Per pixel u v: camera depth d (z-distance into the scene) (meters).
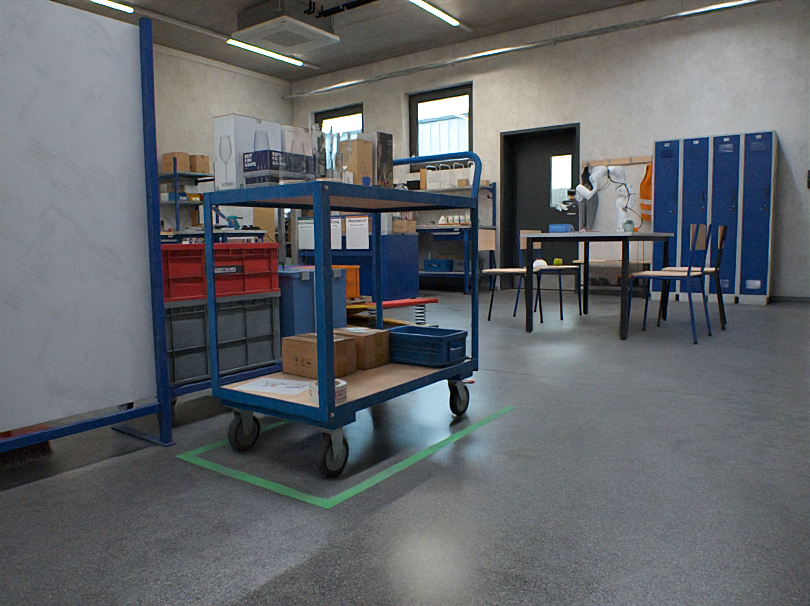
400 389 1.912
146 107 1.906
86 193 1.789
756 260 6.081
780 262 6.384
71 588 1.160
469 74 8.360
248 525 1.435
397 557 1.281
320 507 1.533
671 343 3.893
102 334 1.852
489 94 8.212
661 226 6.597
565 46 7.536
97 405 1.848
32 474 1.758
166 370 2.011
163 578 1.201
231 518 1.473
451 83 8.540
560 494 1.590
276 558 1.281
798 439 1.975
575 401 2.519
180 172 8.086
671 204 6.515
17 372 1.651
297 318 2.702
